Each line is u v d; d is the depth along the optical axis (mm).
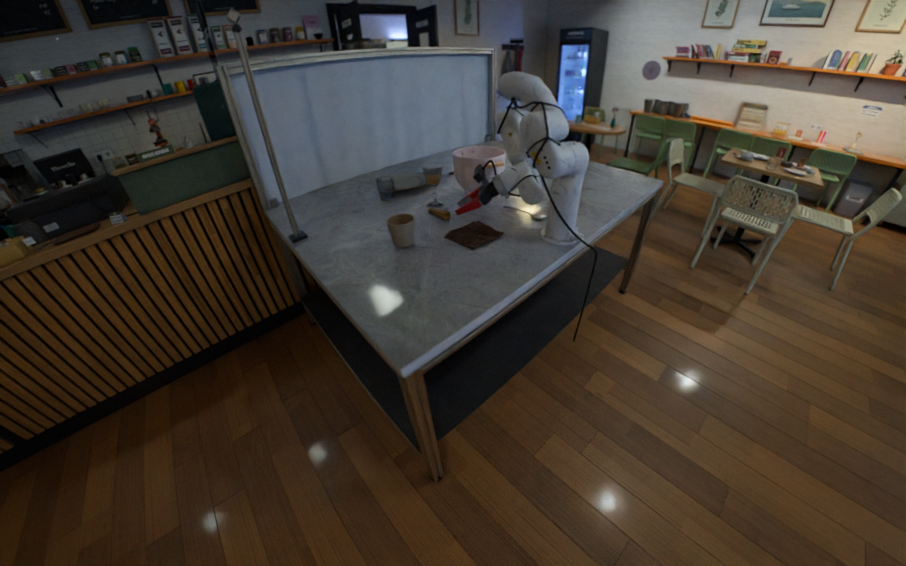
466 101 1947
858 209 2700
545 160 791
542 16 4826
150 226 1138
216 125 1220
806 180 1634
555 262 895
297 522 956
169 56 2080
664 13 3622
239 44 702
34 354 960
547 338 1361
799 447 1008
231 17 653
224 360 1599
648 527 887
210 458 1133
